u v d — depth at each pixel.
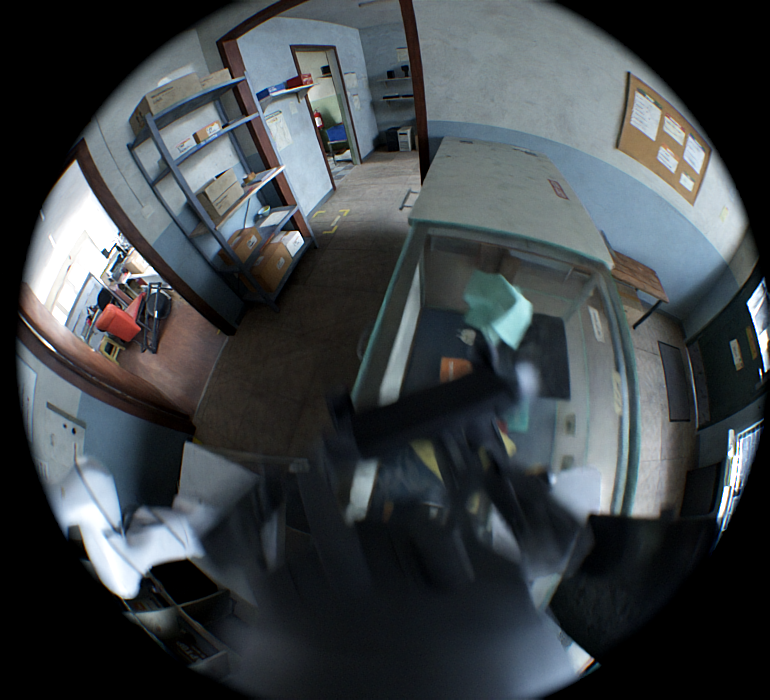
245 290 1.737
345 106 2.091
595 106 0.385
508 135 0.826
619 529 0.129
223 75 0.413
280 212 1.585
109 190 0.318
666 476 0.668
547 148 0.790
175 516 0.229
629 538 0.103
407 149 3.101
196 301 1.261
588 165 0.737
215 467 0.414
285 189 1.564
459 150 0.810
